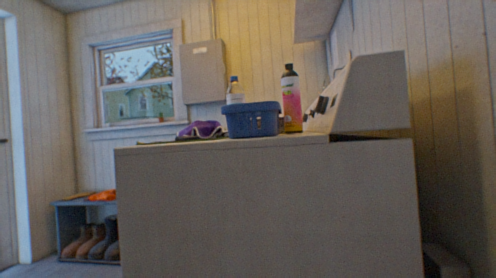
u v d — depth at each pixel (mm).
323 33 1630
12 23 1904
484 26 384
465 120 441
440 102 509
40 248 1956
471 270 454
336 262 480
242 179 520
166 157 559
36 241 1930
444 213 525
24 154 1892
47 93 2107
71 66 2323
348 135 908
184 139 612
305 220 493
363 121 468
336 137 1111
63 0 2110
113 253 1801
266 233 510
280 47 1891
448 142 493
